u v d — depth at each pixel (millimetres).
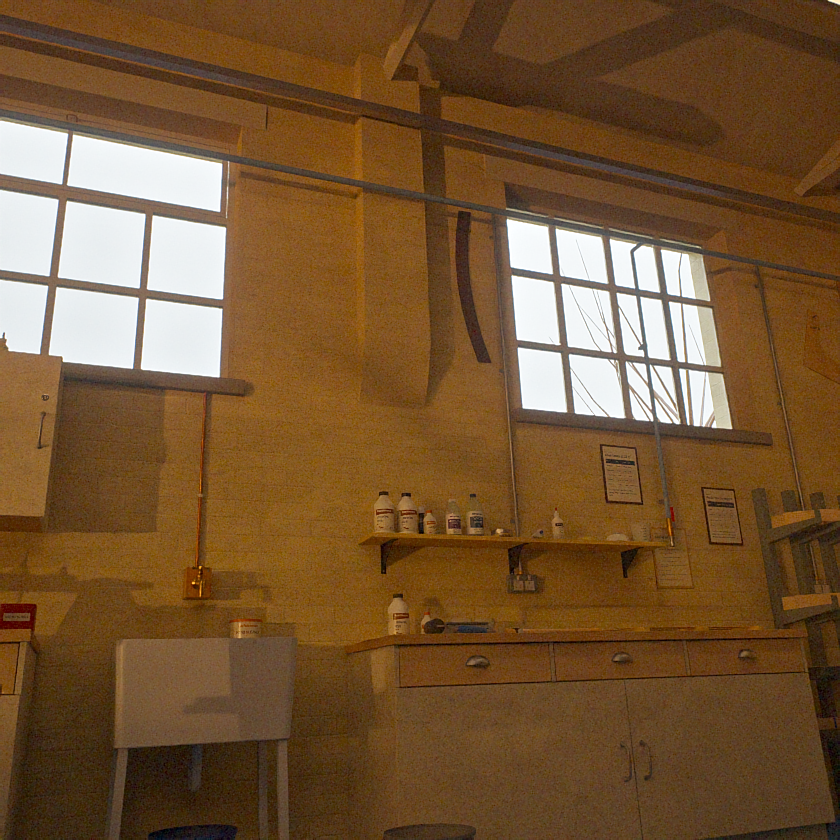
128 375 3503
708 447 4648
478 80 4855
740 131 5456
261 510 3570
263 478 3619
